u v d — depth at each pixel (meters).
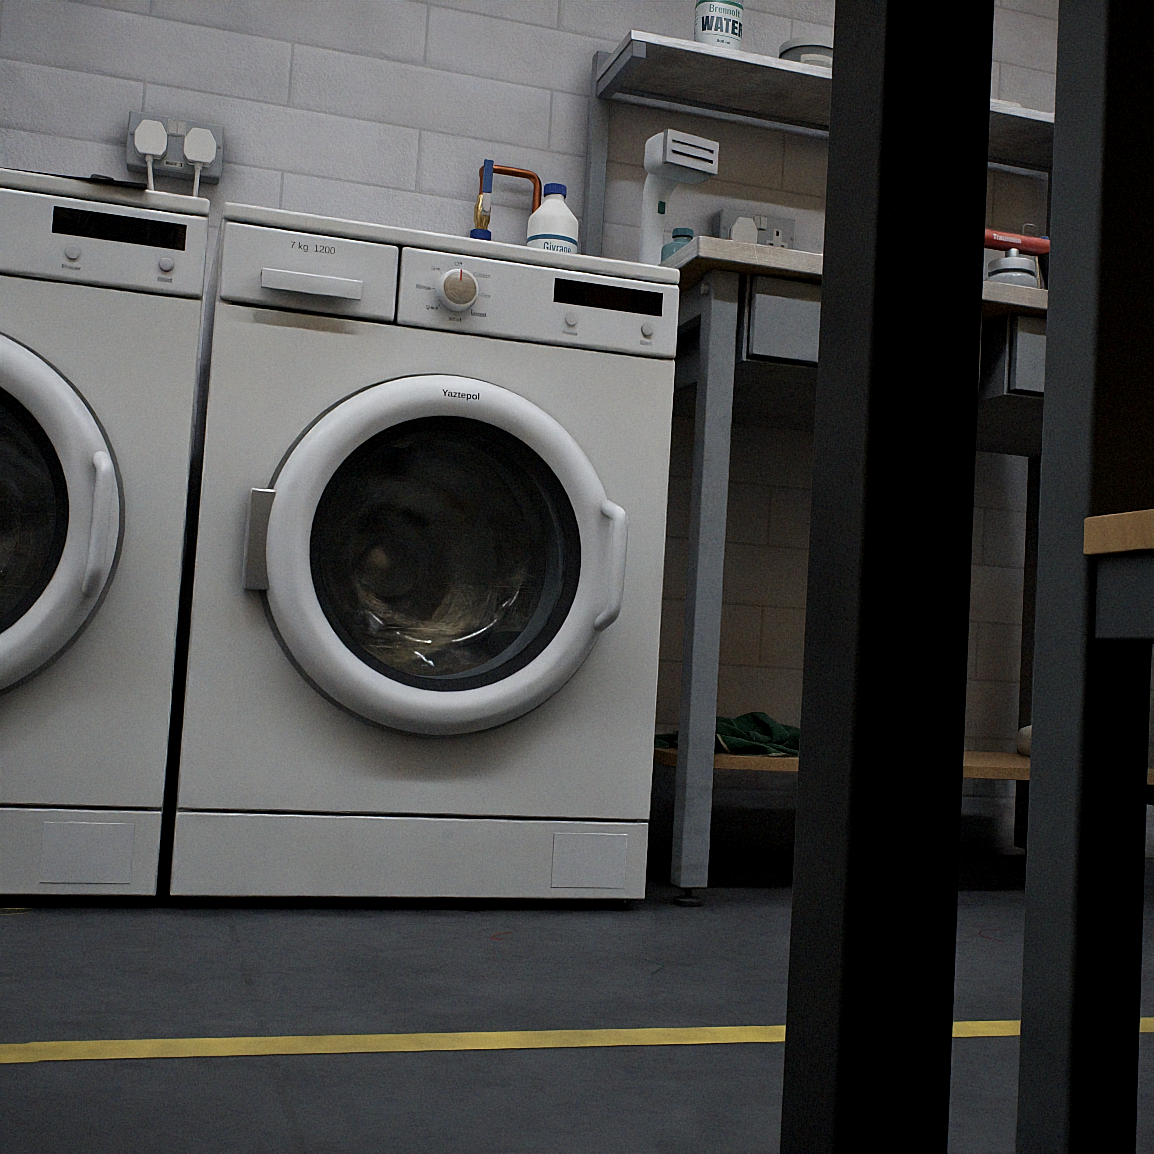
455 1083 1.043
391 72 2.382
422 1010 1.251
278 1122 0.935
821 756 0.452
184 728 1.657
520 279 1.802
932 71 0.451
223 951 1.442
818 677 0.458
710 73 2.369
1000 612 2.693
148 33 2.265
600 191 2.427
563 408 1.816
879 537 0.437
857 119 0.461
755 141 2.582
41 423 1.587
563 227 2.187
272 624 1.698
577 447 1.782
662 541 1.849
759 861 2.377
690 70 2.362
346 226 1.740
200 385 2.061
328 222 1.734
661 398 1.858
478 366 1.785
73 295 1.642
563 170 2.467
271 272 1.682
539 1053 1.136
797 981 0.456
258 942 1.496
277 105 2.324
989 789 2.668
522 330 1.800
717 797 2.501
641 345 1.848
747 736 2.089
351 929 1.595
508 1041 1.164
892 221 0.444
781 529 2.562
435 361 1.768
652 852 2.411
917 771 0.438
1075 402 0.678
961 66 0.454
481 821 1.761
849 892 0.430
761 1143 0.950
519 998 1.317
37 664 1.586
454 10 2.423
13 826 1.598
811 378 2.034
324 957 1.442
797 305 1.955
